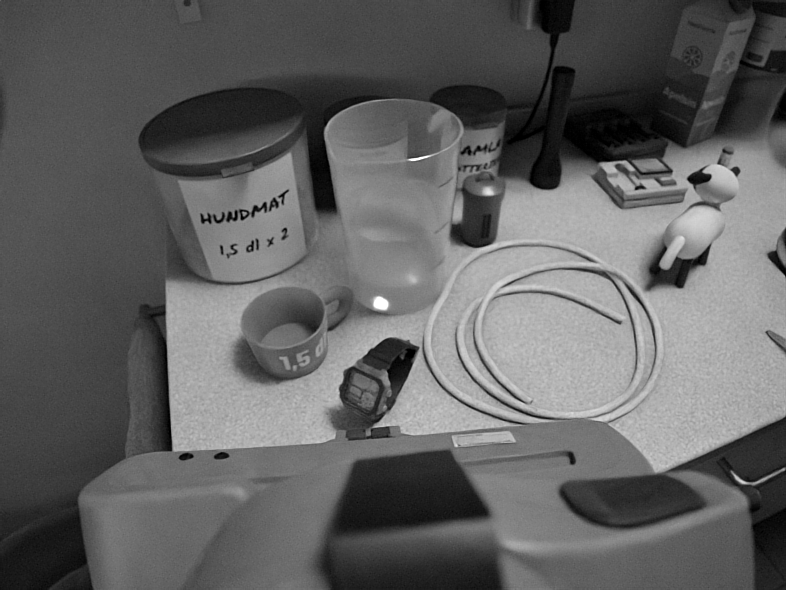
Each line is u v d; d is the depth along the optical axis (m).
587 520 0.097
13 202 0.606
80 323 0.766
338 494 0.097
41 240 0.654
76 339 0.783
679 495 0.104
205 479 0.151
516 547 0.084
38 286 0.698
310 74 0.624
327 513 0.090
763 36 0.639
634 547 0.089
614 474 0.154
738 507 0.099
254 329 0.471
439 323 0.499
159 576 0.143
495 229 0.565
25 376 0.800
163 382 0.611
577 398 0.431
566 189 0.653
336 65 0.626
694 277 0.530
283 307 0.487
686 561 0.093
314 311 0.481
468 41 0.654
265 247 0.523
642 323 0.487
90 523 0.145
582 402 0.428
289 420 0.428
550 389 0.439
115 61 0.540
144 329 0.621
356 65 0.633
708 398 0.422
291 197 0.511
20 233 0.637
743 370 0.441
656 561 0.091
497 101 0.608
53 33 0.499
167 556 0.143
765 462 0.605
